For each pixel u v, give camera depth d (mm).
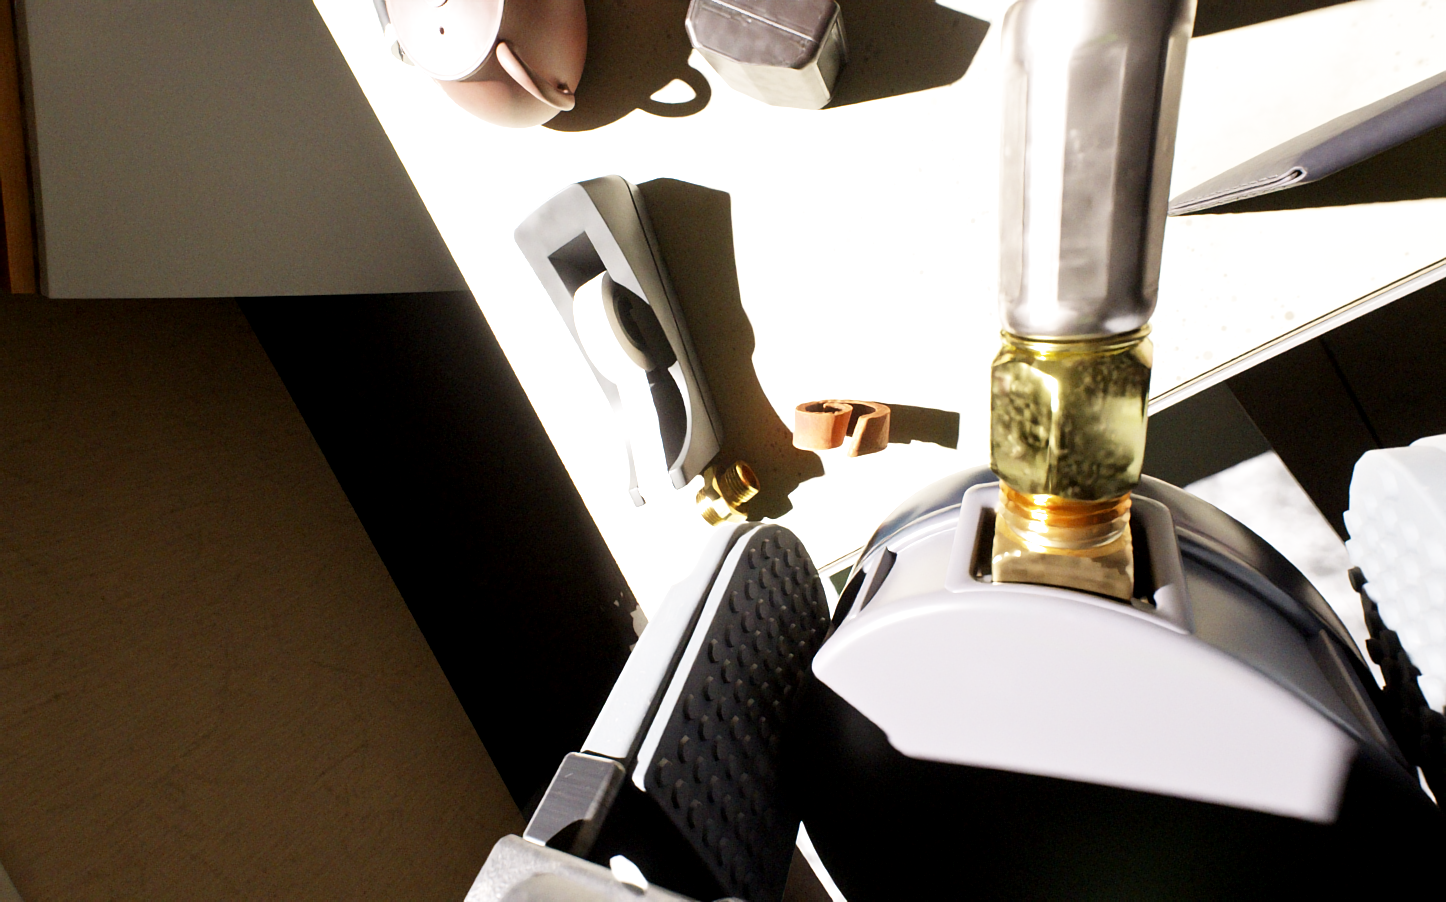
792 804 96
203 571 1255
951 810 81
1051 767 71
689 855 78
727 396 356
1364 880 58
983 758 75
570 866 58
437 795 1447
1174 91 52
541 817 72
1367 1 238
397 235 1218
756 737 91
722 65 273
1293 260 259
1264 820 61
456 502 1643
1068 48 50
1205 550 73
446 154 386
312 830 1222
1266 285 263
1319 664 68
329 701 1341
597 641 1584
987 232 293
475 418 1560
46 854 959
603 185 305
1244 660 58
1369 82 242
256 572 1331
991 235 293
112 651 1102
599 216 298
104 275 819
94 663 1078
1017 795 75
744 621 92
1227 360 273
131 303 1367
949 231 299
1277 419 1001
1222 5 250
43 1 691
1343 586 407
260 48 882
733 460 363
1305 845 60
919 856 87
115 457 1223
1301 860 61
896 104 295
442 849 1406
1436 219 244
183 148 843
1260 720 58
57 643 1055
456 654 1766
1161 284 274
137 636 1135
